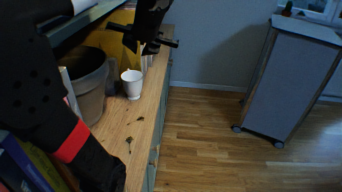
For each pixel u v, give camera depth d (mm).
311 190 1082
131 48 431
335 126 1593
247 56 1712
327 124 1612
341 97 1899
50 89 137
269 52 1033
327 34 978
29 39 113
